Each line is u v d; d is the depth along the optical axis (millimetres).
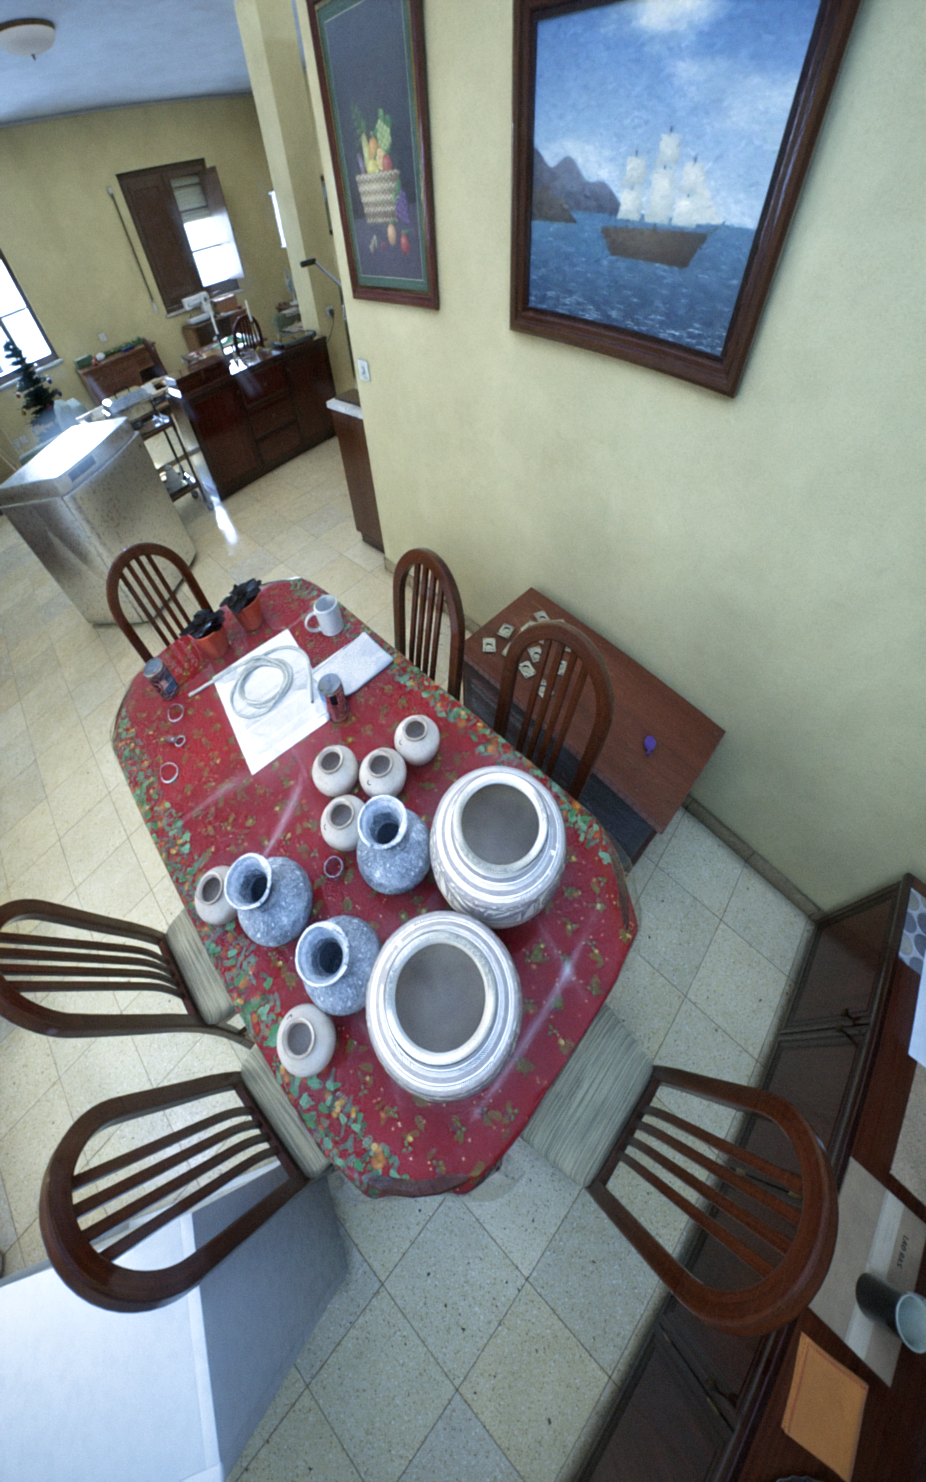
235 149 4217
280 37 2101
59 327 3955
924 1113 783
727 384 862
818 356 725
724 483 1021
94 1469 459
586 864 952
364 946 773
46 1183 472
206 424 3054
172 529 2729
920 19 400
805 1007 1244
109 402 2572
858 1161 762
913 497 723
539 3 654
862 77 472
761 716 1303
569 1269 1073
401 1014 786
